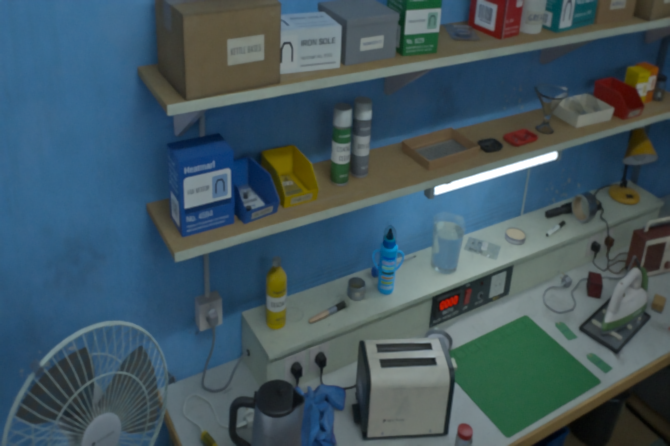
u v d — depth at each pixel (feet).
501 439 6.756
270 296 6.874
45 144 5.541
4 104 5.271
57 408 4.856
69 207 5.828
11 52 5.174
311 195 6.385
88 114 5.648
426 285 7.838
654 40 9.341
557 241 8.812
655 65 9.843
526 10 7.250
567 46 8.030
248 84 5.479
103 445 4.998
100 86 5.624
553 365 7.666
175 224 5.916
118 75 5.674
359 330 7.357
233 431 6.040
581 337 8.114
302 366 7.061
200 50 5.146
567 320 8.356
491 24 7.110
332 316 7.270
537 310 8.473
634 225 9.756
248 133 6.540
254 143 6.614
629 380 7.616
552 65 8.613
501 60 8.083
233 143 6.487
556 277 9.078
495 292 8.451
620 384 7.529
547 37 7.262
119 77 5.684
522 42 7.055
